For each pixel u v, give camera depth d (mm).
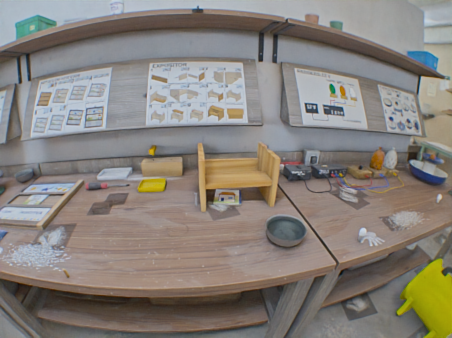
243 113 846
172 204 729
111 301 793
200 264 480
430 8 1017
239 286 437
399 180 947
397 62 880
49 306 682
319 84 915
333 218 654
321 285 573
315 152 1067
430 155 916
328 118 906
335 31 682
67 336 771
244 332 956
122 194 778
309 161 1084
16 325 527
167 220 641
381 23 853
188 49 833
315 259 489
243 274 454
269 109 1004
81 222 592
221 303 854
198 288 421
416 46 926
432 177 849
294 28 720
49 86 730
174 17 633
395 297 1019
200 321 762
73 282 379
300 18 824
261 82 942
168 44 809
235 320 772
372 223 614
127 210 678
